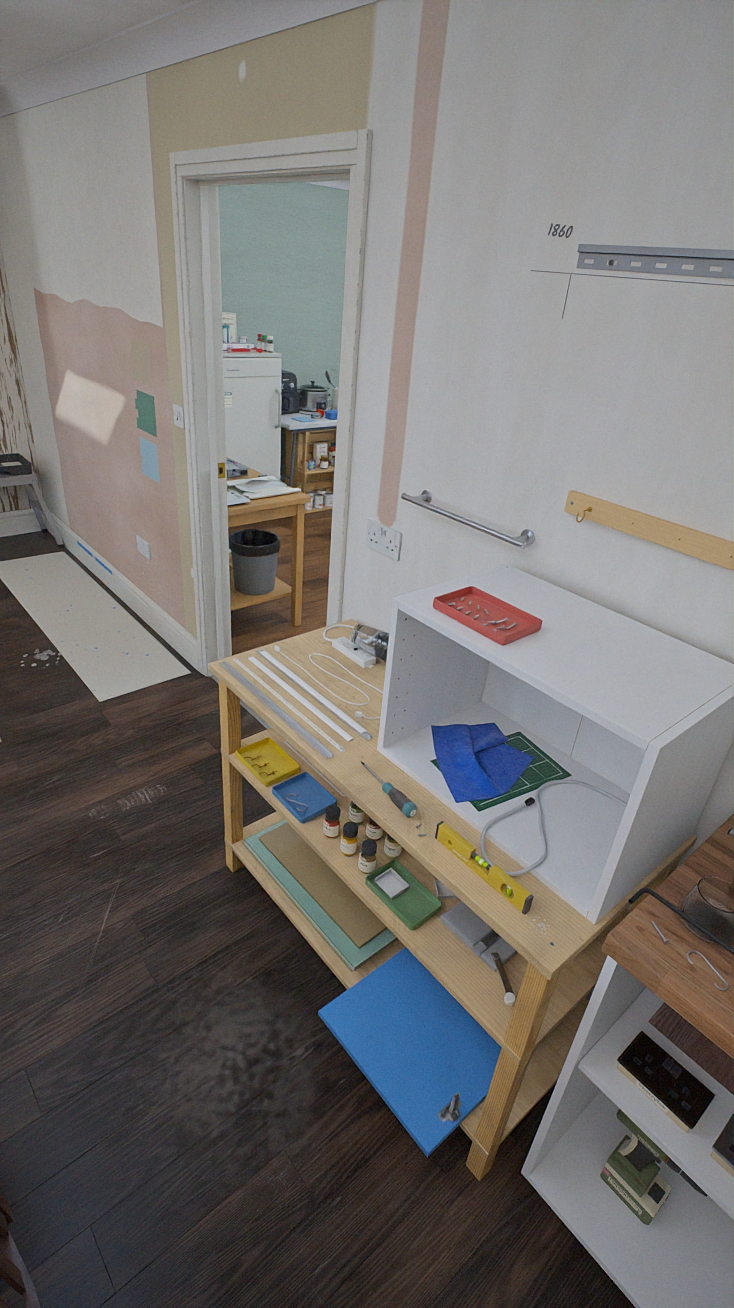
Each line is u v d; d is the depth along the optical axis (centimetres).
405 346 168.6
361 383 184.7
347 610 219.0
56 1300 128.5
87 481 381.8
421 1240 140.9
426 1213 145.1
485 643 122.8
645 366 124.3
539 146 128.5
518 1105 153.6
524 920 118.0
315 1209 144.1
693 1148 112.7
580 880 124.7
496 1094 135.9
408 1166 152.4
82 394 350.9
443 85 140.7
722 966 99.5
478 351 152.0
